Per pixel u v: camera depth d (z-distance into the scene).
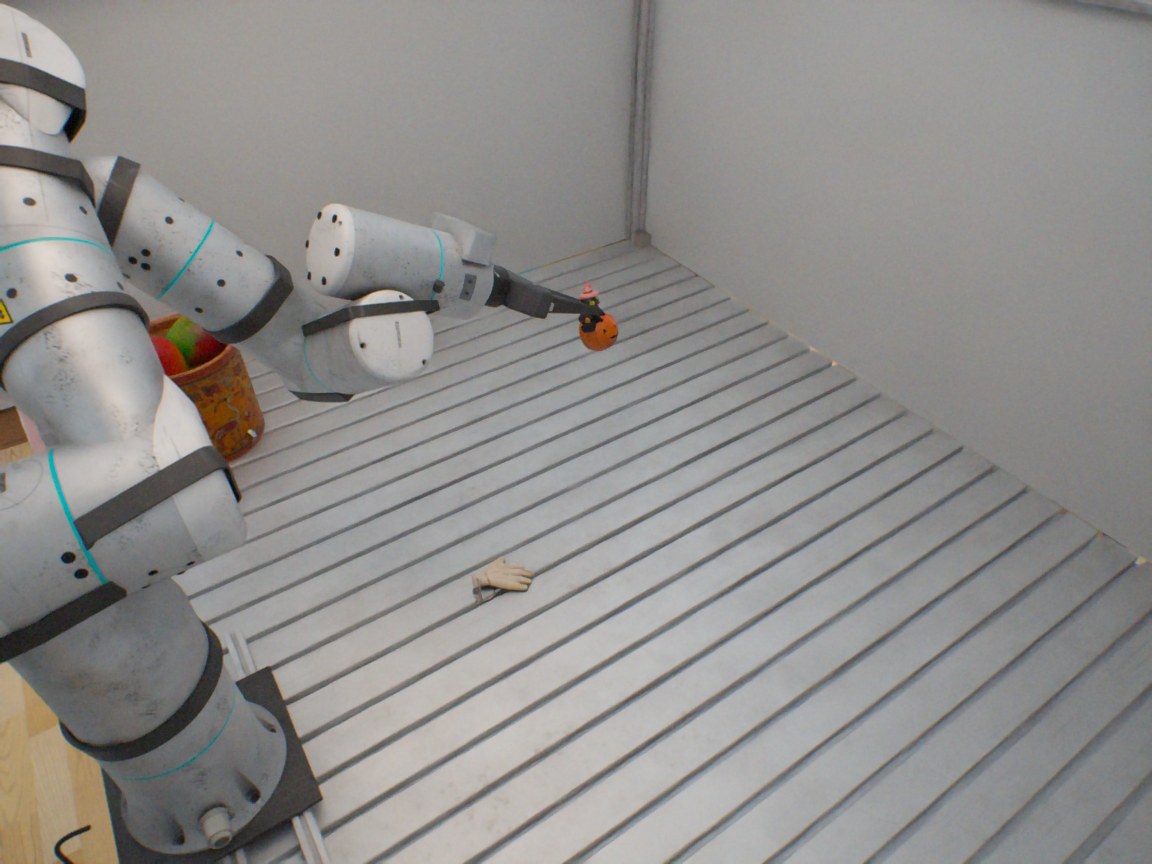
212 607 0.988
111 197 0.726
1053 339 1.032
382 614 0.987
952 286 1.130
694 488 1.146
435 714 0.883
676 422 1.261
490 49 1.332
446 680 0.907
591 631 0.957
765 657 0.928
